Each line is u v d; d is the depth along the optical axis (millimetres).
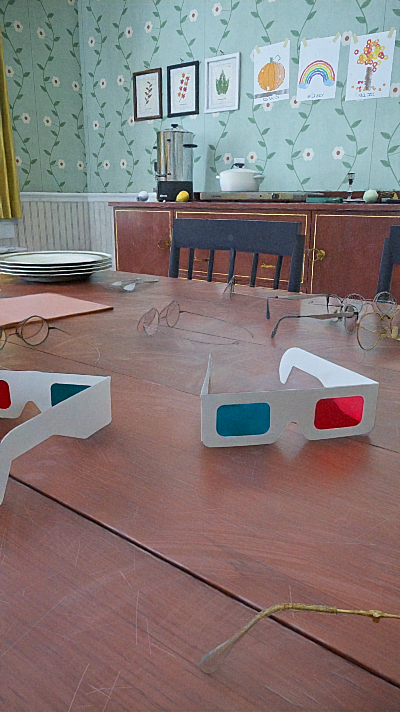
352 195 2597
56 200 3603
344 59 2523
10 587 249
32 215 3480
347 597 244
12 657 211
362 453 383
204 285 1134
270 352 637
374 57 2439
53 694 195
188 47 3032
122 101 3425
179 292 1046
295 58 2667
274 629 226
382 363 596
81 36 3514
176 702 193
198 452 383
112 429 421
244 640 220
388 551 276
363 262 2179
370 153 2548
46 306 882
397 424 433
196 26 2969
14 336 704
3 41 3115
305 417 397
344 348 656
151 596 244
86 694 195
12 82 3206
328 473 355
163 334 719
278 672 205
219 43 2906
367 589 249
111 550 276
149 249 2895
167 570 261
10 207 3252
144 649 215
